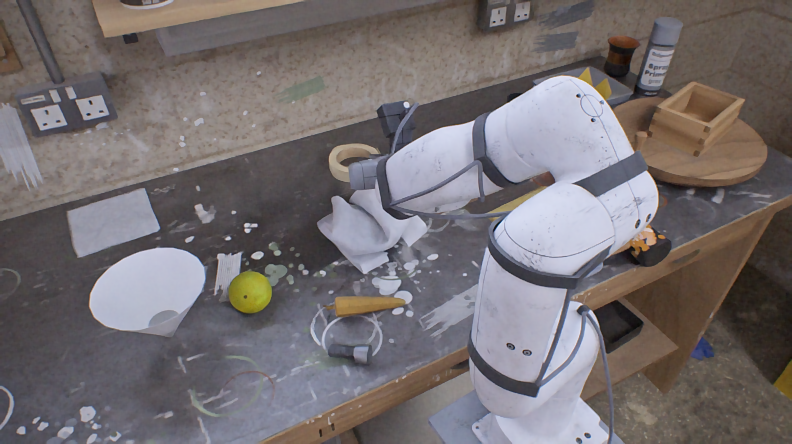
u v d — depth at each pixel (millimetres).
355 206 1105
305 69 1240
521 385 522
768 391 1805
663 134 1226
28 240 1072
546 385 577
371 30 1260
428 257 1031
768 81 1946
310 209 1138
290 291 971
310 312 935
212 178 1218
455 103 1460
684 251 1074
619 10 1601
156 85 1106
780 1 1830
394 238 1018
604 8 1568
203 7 795
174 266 845
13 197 1102
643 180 487
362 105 1371
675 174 1147
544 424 706
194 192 1181
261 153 1290
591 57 1663
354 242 998
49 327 914
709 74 2016
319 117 1332
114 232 1077
